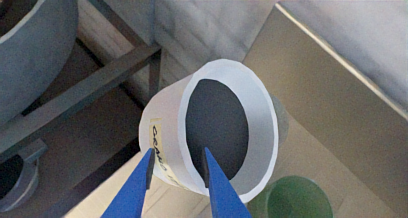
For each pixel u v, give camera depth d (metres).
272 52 0.425
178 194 0.393
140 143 0.193
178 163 0.157
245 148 0.214
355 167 0.452
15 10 0.647
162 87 1.041
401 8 0.329
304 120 0.469
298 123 0.487
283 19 0.373
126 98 1.221
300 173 0.448
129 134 1.158
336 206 0.438
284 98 0.471
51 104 0.586
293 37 0.380
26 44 0.463
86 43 1.395
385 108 0.347
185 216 0.384
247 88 0.206
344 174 0.464
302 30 0.363
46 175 1.029
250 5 0.490
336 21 0.394
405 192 0.409
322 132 0.456
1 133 0.543
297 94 0.442
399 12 0.332
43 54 0.522
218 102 0.200
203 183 0.155
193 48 0.704
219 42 0.611
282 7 0.368
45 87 0.584
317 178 0.448
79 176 1.052
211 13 0.579
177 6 0.644
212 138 0.191
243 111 0.219
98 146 1.112
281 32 0.389
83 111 1.157
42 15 0.471
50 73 0.577
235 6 0.514
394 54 0.362
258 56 0.452
